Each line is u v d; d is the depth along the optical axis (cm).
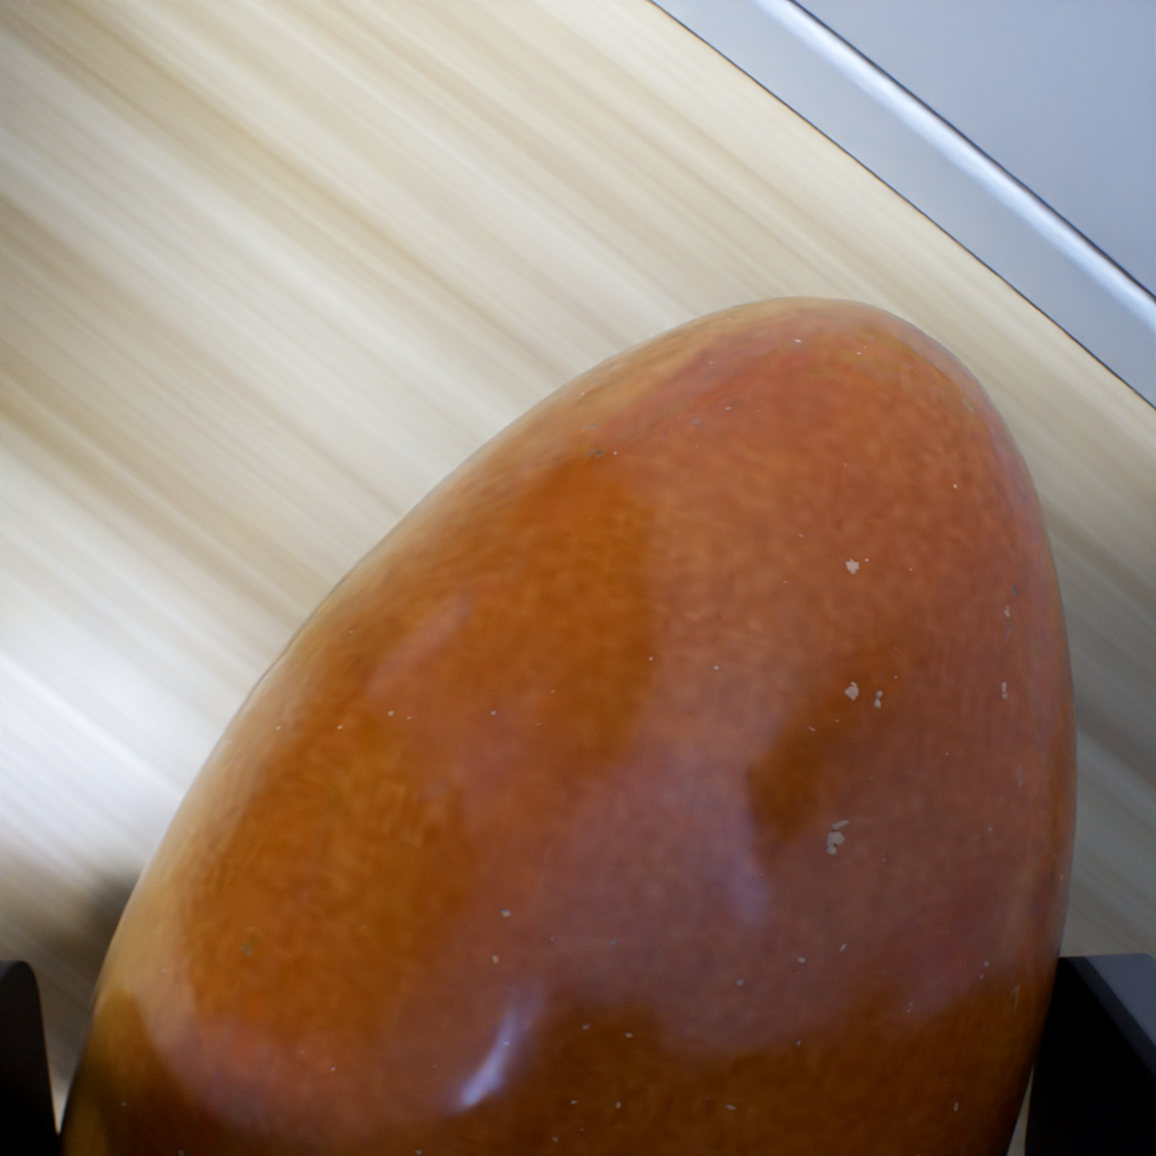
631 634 8.3
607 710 8.2
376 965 8.1
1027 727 9.0
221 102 12.3
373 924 8.1
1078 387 12.9
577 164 12.6
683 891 7.9
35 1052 10.4
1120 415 13.0
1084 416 13.0
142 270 12.3
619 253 12.6
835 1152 8.0
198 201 12.3
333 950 8.2
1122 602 13.0
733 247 12.7
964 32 9.4
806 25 11.0
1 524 12.2
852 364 9.4
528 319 12.6
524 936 7.9
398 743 8.5
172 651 12.4
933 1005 8.3
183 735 12.4
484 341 12.5
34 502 12.2
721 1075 7.8
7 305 12.2
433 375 12.5
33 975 10.5
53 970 12.3
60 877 12.3
